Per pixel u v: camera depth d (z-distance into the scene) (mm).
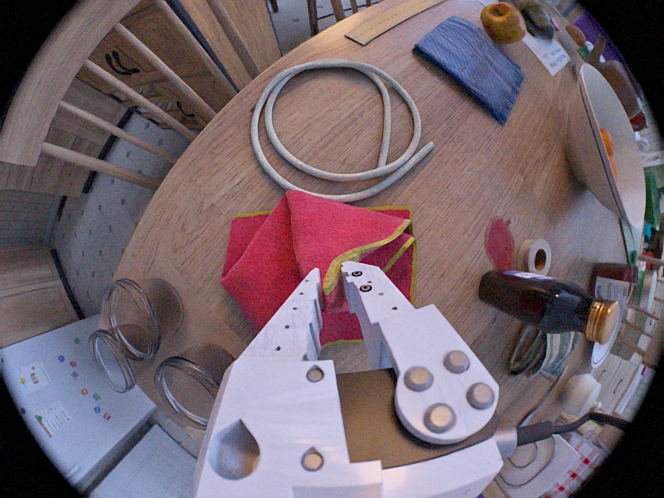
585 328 69
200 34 279
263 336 66
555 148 181
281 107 190
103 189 961
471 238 192
